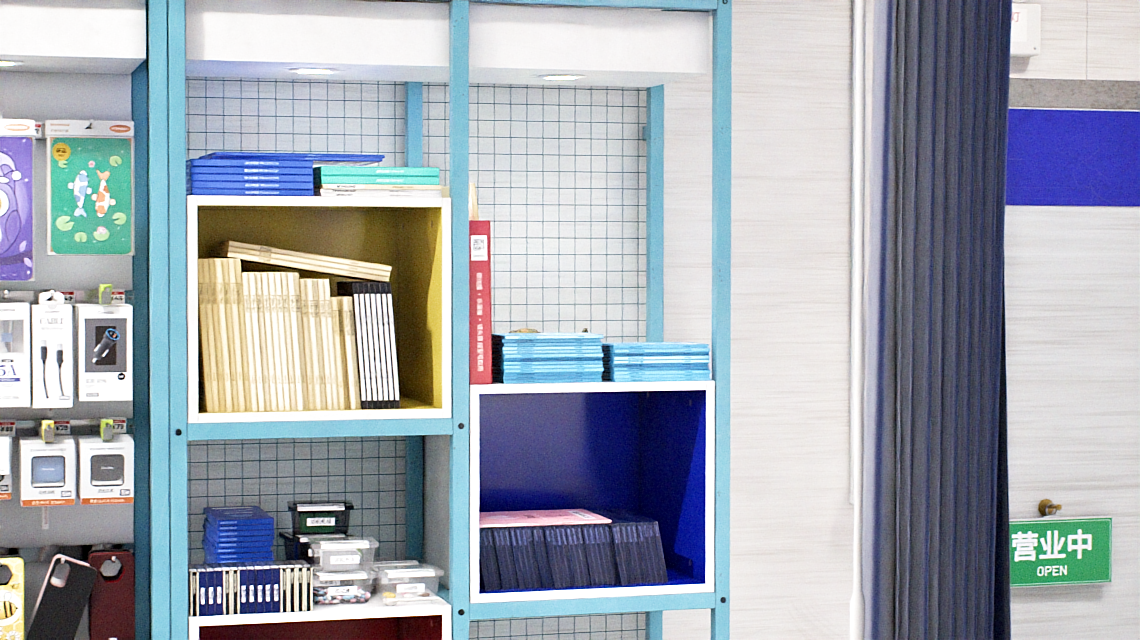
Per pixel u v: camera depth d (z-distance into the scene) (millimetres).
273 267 4119
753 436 4457
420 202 3786
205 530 4044
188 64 3799
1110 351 2210
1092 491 2209
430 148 4245
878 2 2019
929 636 2025
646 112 4335
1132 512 2223
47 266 3982
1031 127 2175
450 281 3806
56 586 3799
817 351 4491
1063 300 2193
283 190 3730
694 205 4405
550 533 3894
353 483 4222
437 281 3838
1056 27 4625
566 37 3886
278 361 3739
